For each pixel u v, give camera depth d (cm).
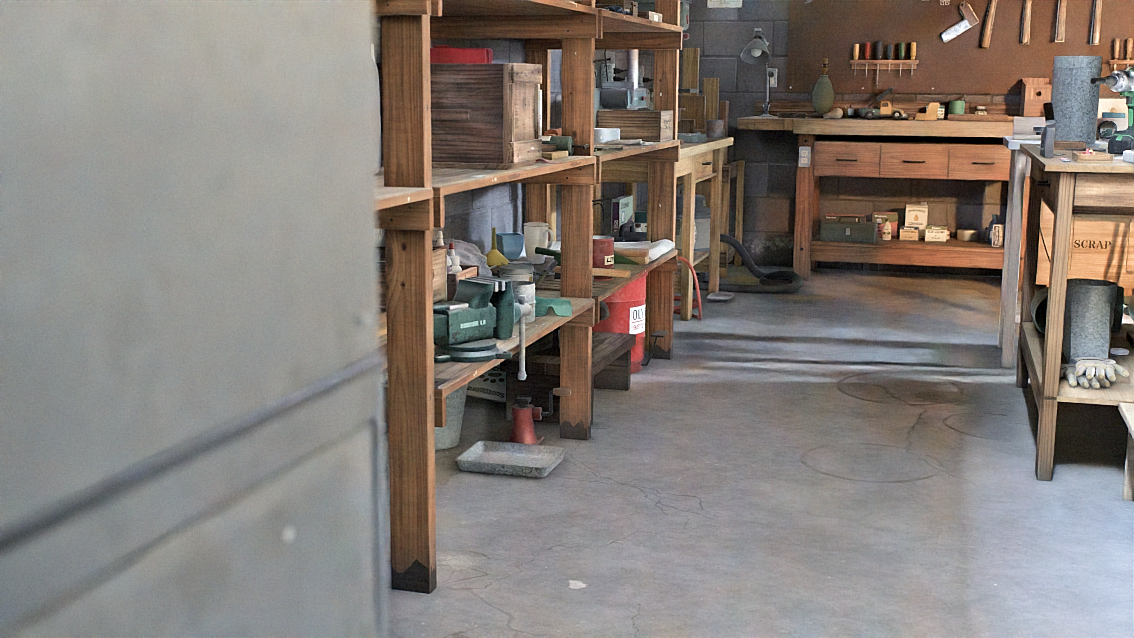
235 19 58.3
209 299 57.5
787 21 740.4
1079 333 382.3
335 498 70.7
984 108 709.3
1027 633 253.9
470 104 311.5
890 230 713.4
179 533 56.3
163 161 53.5
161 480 54.4
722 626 256.2
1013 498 337.1
